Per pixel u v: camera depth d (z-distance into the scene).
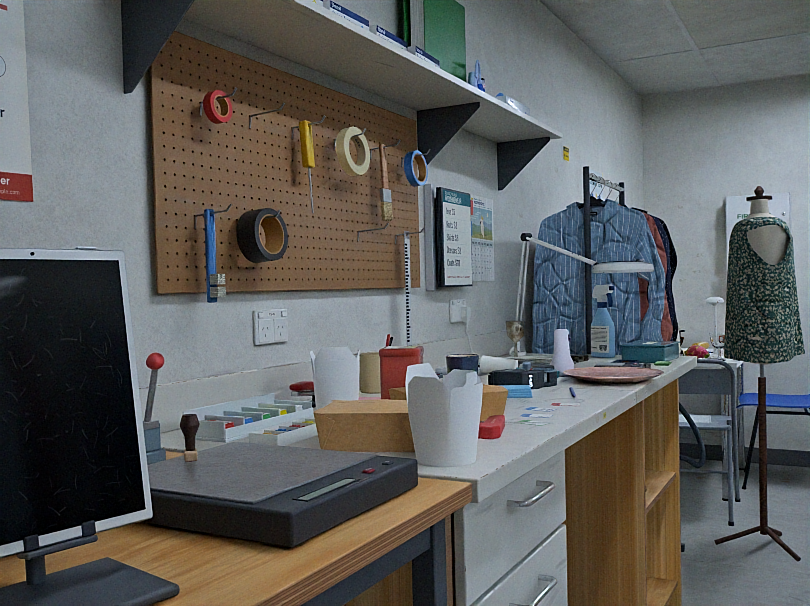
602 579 2.303
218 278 1.513
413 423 1.159
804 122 4.812
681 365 2.453
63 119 1.312
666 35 3.989
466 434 1.140
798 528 3.666
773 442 4.953
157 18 1.376
